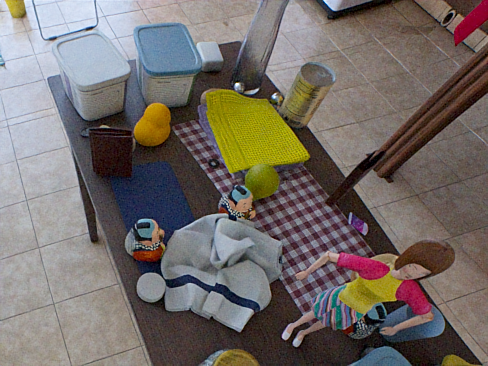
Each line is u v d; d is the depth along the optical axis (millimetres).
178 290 577
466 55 2029
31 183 1625
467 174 1691
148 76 665
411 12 2198
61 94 761
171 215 630
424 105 1391
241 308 557
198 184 662
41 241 1505
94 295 1414
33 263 1466
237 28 2148
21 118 1799
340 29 2151
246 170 653
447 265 276
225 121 694
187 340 548
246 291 569
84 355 1324
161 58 661
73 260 1472
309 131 728
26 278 1440
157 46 677
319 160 696
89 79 633
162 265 581
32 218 1550
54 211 1564
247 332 553
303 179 673
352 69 2003
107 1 2250
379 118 1844
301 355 540
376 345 546
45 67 1971
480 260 1499
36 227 1532
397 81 1961
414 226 1568
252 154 660
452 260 274
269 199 651
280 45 2085
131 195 646
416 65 2011
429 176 1686
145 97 732
